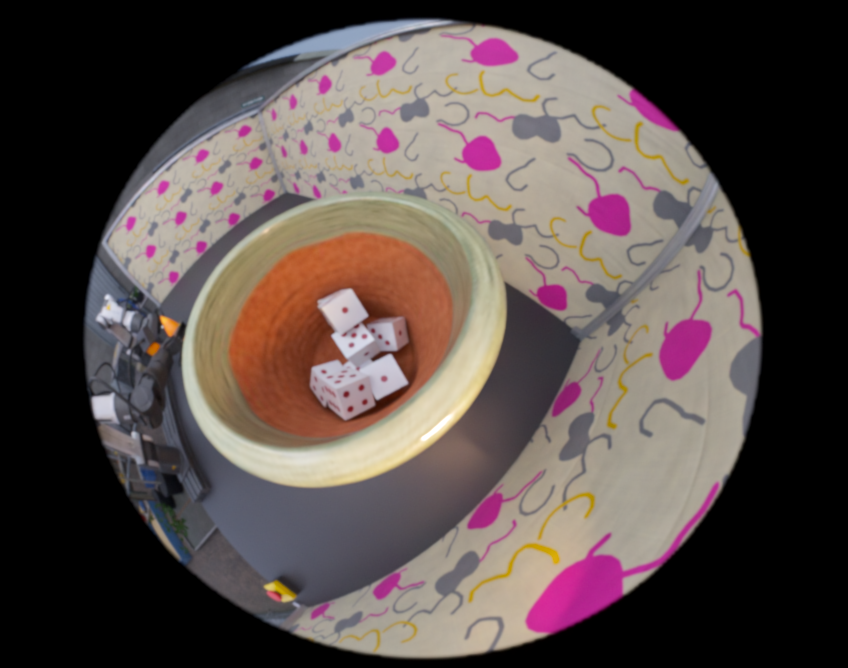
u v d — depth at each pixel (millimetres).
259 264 247
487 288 162
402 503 306
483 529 215
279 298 307
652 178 97
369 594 149
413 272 313
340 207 253
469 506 302
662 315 162
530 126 177
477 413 389
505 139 229
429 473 336
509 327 475
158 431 810
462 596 86
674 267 145
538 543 114
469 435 370
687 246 105
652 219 150
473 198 396
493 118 198
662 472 58
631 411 151
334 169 559
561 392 388
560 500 152
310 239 284
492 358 138
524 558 104
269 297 288
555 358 439
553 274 412
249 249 219
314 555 220
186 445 277
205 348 159
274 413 205
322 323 411
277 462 100
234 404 154
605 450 152
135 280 295
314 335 404
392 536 269
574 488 150
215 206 596
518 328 474
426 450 357
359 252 327
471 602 70
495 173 309
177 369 397
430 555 226
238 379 197
